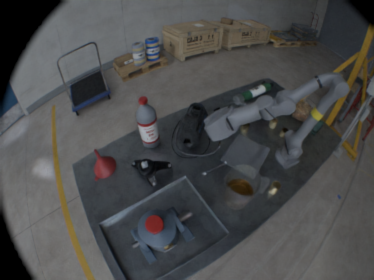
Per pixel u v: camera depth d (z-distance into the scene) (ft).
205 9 10.118
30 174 5.236
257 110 2.118
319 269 4.179
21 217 4.146
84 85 7.694
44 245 3.872
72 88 7.600
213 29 9.320
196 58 10.353
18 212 4.211
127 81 8.714
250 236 4.858
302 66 11.410
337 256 4.358
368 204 5.415
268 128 3.239
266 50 12.224
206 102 3.524
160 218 1.742
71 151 6.057
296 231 4.937
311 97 9.027
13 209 4.201
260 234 4.894
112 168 2.531
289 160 2.760
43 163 5.612
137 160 2.510
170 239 1.760
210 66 9.819
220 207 2.376
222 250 2.057
